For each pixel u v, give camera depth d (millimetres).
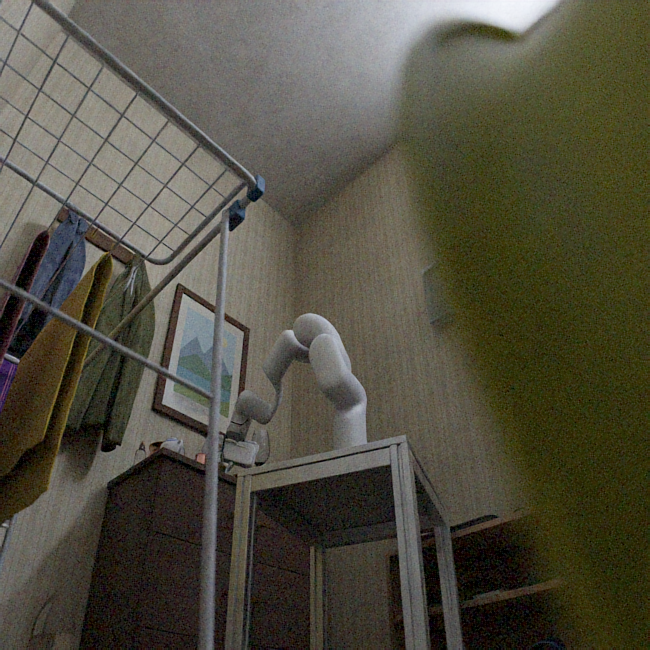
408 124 113
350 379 1357
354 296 2635
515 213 107
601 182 96
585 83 106
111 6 2319
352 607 1840
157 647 1228
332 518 1370
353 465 1048
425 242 94
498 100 134
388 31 2447
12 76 1689
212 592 507
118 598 1345
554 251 99
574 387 86
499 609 1286
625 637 61
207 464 600
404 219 2592
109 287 2046
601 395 84
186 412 2087
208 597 501
